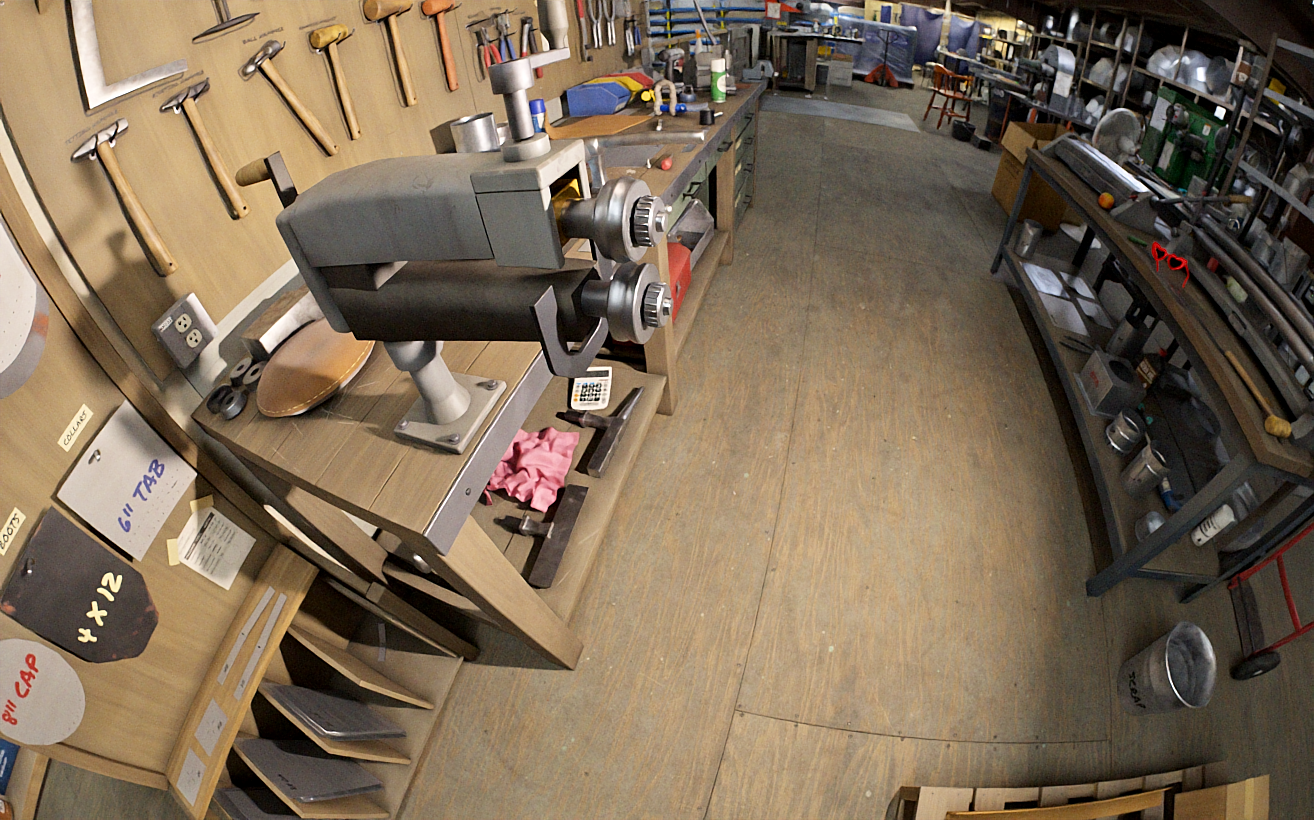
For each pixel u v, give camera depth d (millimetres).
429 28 915
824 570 1291
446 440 525
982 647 1070
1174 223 1346
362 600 847
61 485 321
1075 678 940
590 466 1284
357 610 1105
